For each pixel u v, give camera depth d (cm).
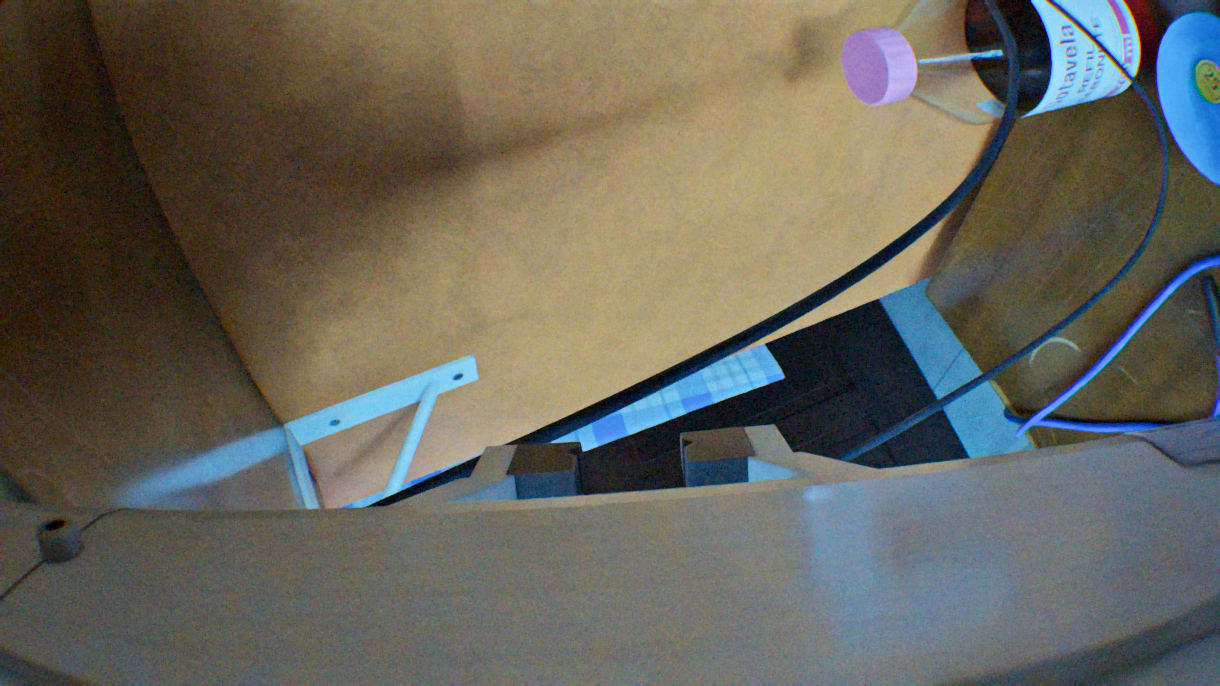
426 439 53.7
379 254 37.6
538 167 38.0
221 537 6.7
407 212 36.3
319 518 7.1
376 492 56.4
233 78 26.0
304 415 44.9
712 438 11.8
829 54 40.3
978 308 61.0
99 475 14.2
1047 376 55.8
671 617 5.1
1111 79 35.2
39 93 13.9
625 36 33.6
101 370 16.4
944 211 19.7
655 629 5.0
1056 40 32.0
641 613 5.2
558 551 6.2
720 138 42.3
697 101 39.1
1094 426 51.7
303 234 34.1
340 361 42.6
